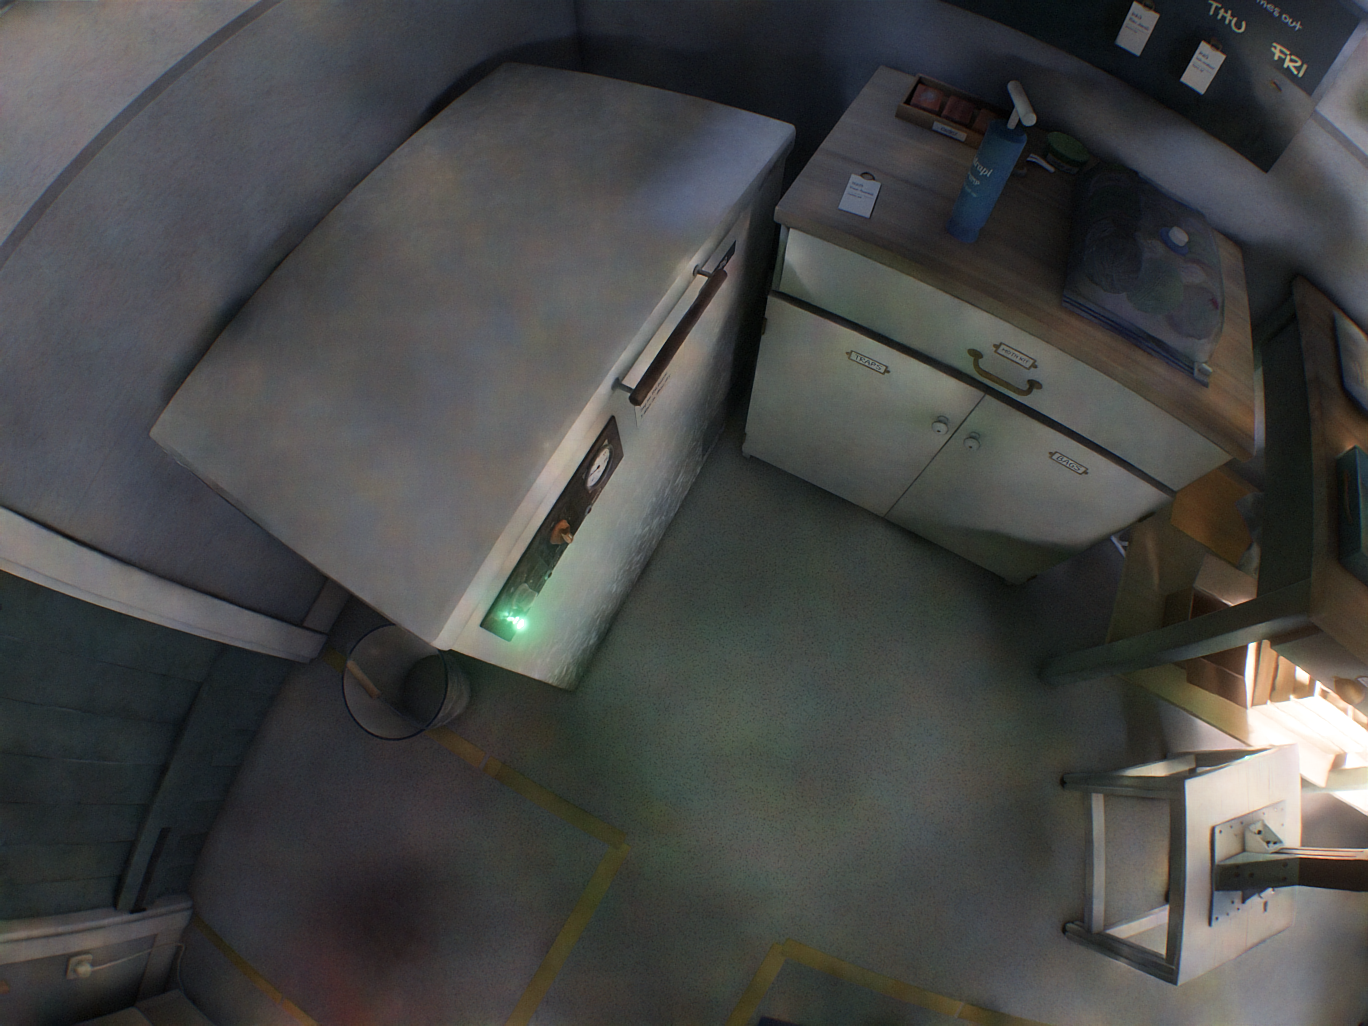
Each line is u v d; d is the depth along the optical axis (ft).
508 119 2.874
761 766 4.442
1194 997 3.449
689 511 5.129
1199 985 3.489
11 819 2.006
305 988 3.725
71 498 2.128
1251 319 3.089
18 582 1.969
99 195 1.614
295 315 2.433
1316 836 3.836
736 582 4.924
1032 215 2.652
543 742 4.511
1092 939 3.432
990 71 2.821
